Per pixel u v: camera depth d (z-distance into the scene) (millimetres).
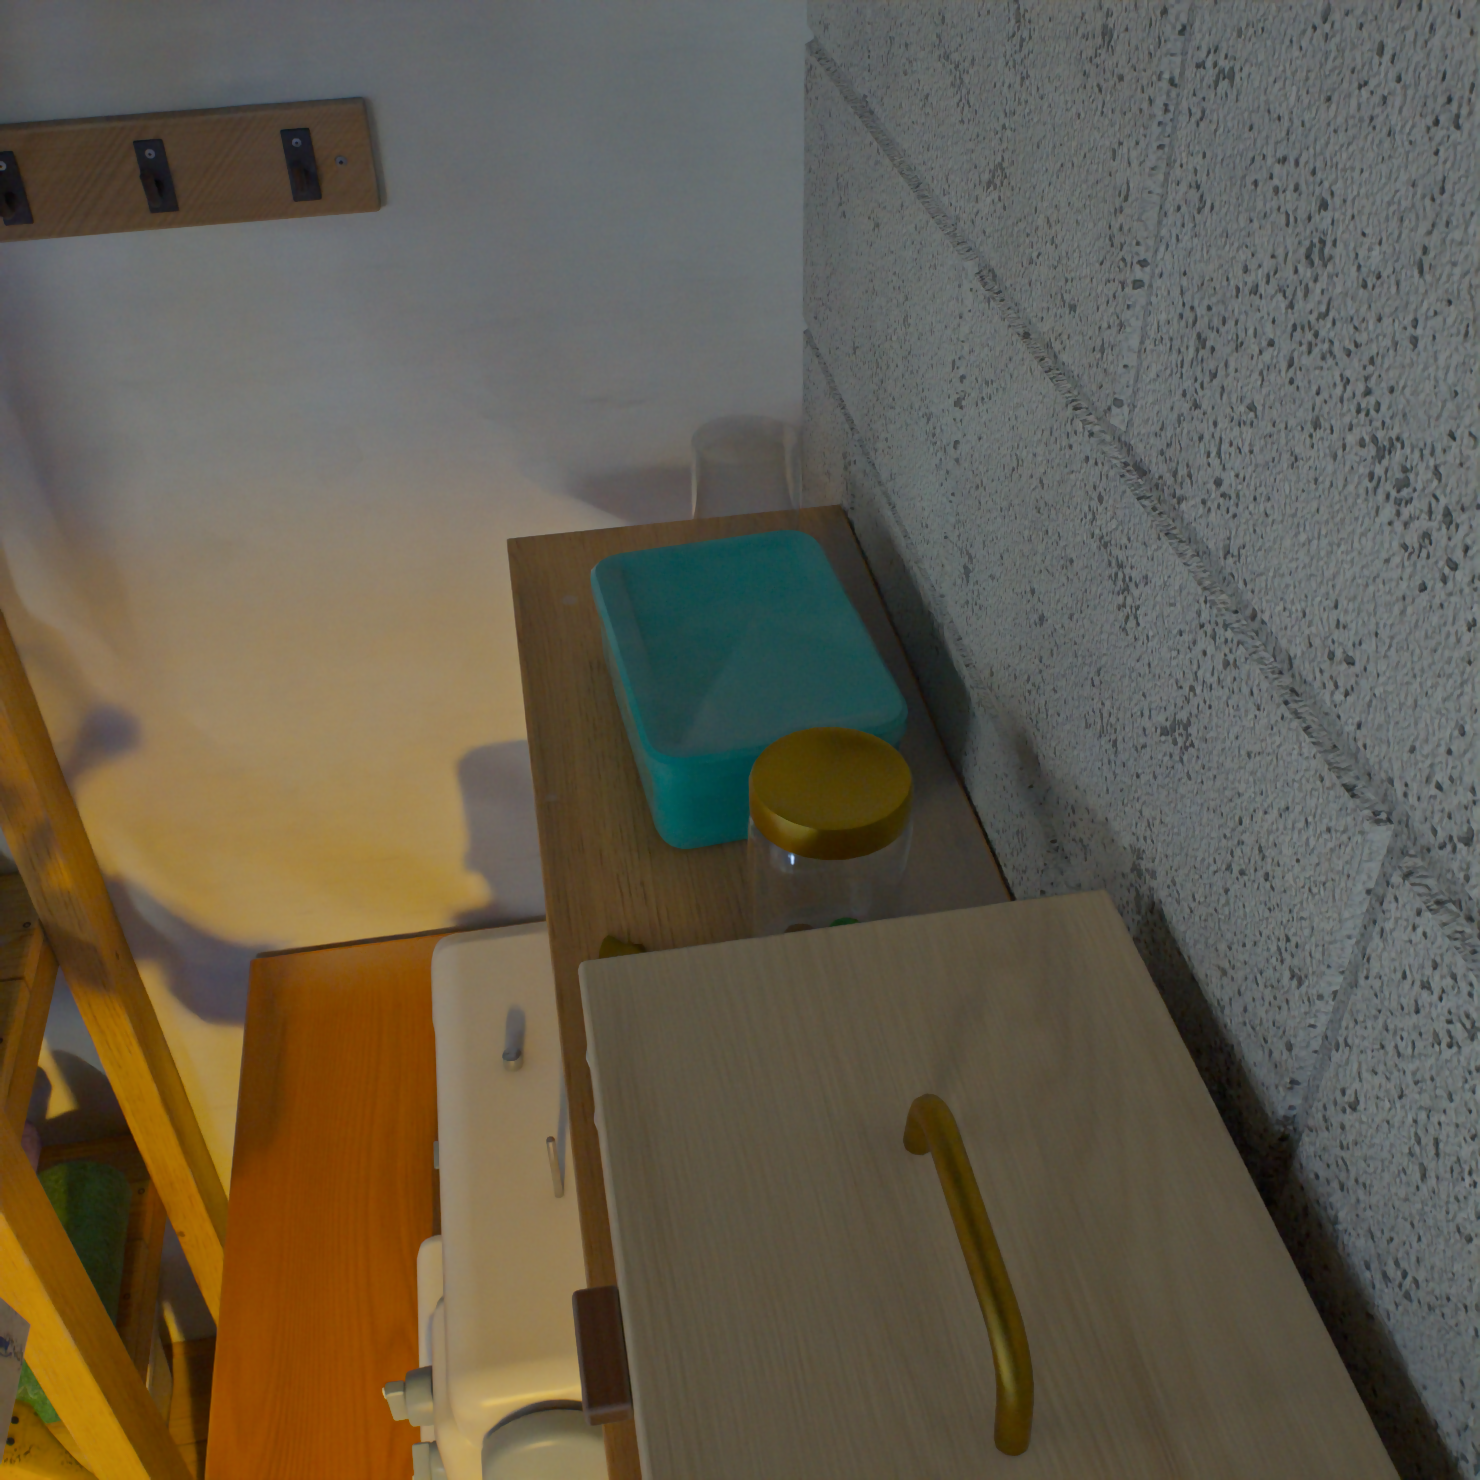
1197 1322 448
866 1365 439
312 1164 1241
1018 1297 455
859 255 937
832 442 1086
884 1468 416
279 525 1162
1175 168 501
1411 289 379
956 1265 464
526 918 1461
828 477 1114
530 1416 800
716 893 782
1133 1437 422
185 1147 1494
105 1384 1172
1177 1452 419
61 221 982
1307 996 478
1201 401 504
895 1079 518
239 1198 1216
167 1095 1453
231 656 1225
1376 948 432
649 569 897
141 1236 1453
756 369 1154
